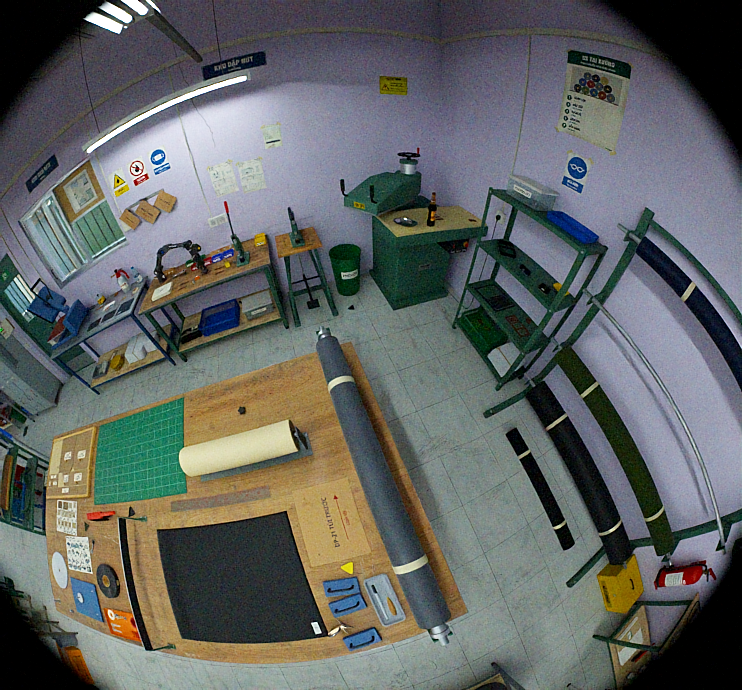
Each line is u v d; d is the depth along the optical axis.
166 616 0.451
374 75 1.299
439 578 0.623
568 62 0.435
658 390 0.754
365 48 1.073
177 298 1.752
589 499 1.004
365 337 2.397
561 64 0.483
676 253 0.499
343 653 0.454
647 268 0.705
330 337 1.024
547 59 0.528
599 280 1.052
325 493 0.845
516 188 1.175
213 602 0.545
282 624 0.524
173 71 0.747
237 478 0.877
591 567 0.891
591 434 1.313
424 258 2.243
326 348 0.989
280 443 0.796
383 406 1.963
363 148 1.850
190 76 0.852
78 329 1.596
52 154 0.578
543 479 1.381
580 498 1.298
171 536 0.693
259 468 0.901
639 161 0.481
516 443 1.593
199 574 0.612
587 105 0.551
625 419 1.008
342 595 0.608
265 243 2.088
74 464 0.796
